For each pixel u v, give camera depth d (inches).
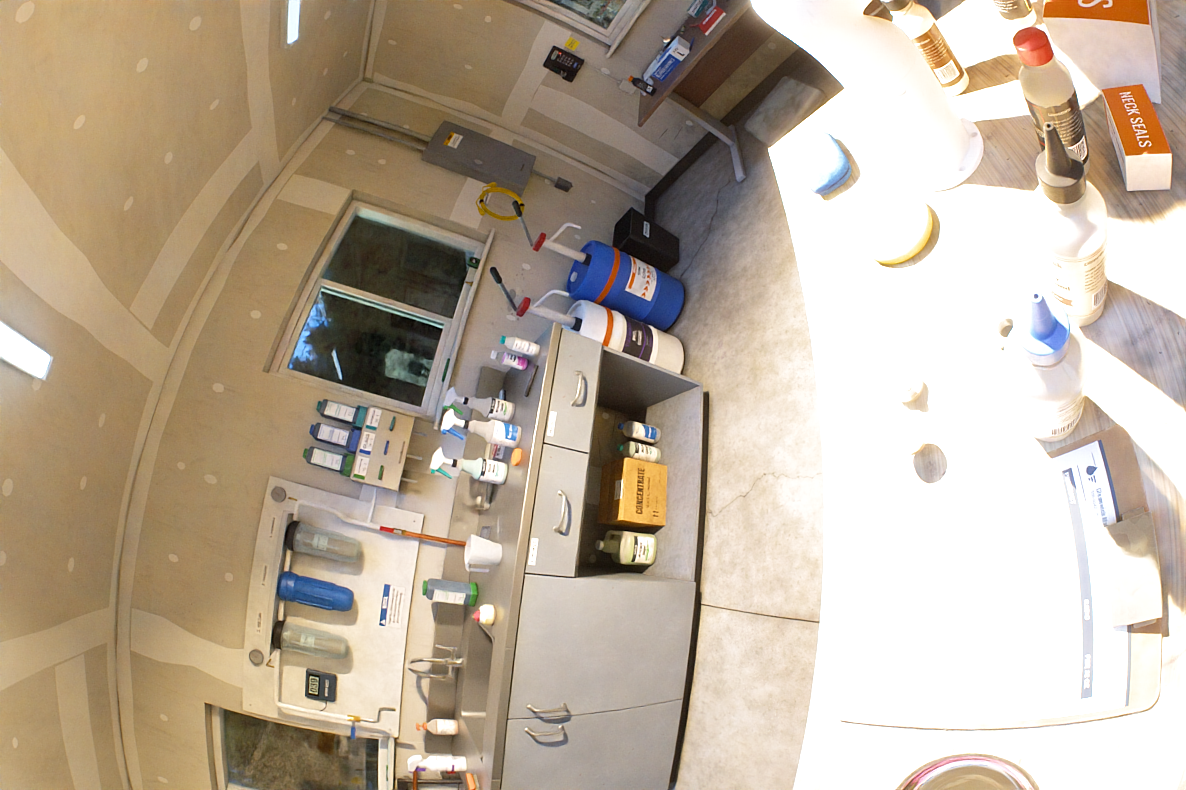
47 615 14.41
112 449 32.99
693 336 87.14
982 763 5.31
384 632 56.07
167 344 45.10
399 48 74.15
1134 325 5.06
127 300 31.70
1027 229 8.93
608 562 81.71
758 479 60.63
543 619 47.35
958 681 7.74
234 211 54.08
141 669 29.74
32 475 15.91
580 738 43.88
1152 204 3.77
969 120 10.67
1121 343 5.54
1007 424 9.29
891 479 13.12
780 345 63.77
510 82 86.73
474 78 85.24
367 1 56.67
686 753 51.09
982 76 9.79
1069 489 6.65
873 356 15.21
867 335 15.69
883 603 11.54
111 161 19.56
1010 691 5.99
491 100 92.25
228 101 36.42
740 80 78.76
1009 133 9.13
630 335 80.49
